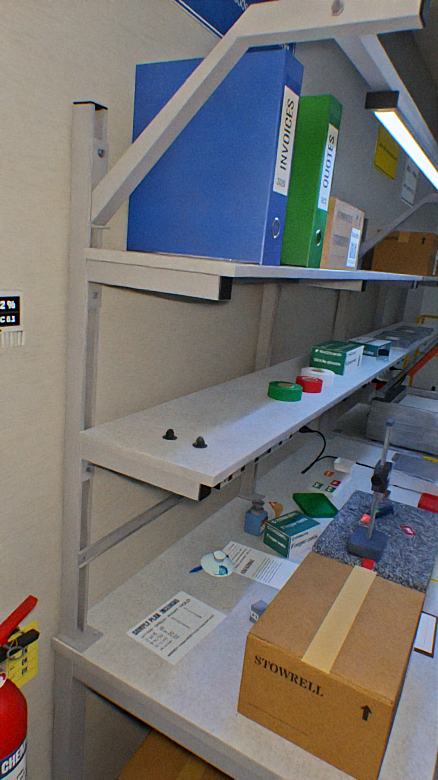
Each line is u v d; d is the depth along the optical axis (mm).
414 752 928
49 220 883
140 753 1290
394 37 2369
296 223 1035
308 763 888
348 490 1983
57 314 942
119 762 1499
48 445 990
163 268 833
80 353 952
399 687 865
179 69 866
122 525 1170
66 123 872
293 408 1275
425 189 3775
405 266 2484
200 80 746
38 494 993
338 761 879
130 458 924
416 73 2854
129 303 1113
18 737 871
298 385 1379
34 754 1147
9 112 777
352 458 2318
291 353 2044
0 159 780
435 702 1041
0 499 915
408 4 601
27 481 962
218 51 725
